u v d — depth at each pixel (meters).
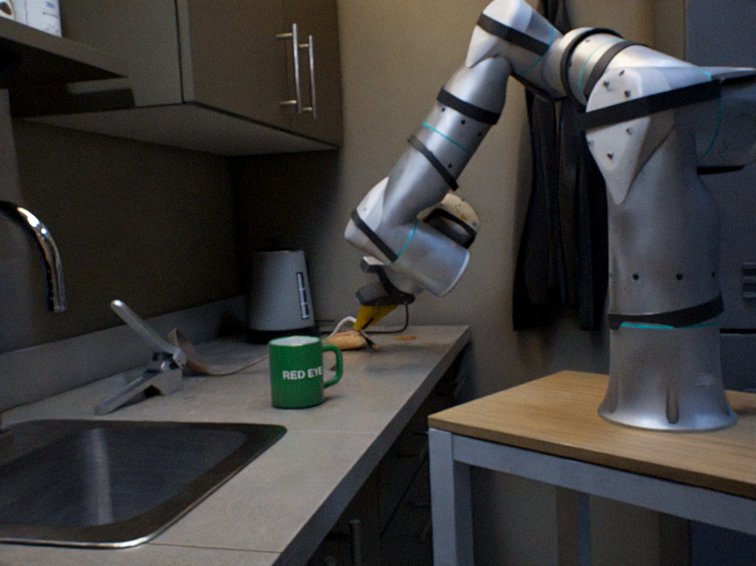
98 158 1.408
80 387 1.312
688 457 0.766
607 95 0.874
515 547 1.887
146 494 1.007
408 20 1.830
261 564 0.592
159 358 1.233
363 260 1.489
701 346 0.859
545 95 1.238
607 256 1.762
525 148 1.701
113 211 1.450
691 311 0.851
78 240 1.345
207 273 1.825
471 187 1.830
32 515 0.917
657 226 0.850
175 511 0.702
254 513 0.698
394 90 1.855
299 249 1.738
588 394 1.046
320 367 1.101
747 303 1.285
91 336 1.351
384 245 1.251
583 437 0.847
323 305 1.955
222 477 0.790
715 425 0.852
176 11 1.106
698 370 0.859
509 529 1.886
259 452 0.874
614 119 0.859
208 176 1.842
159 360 1.232
